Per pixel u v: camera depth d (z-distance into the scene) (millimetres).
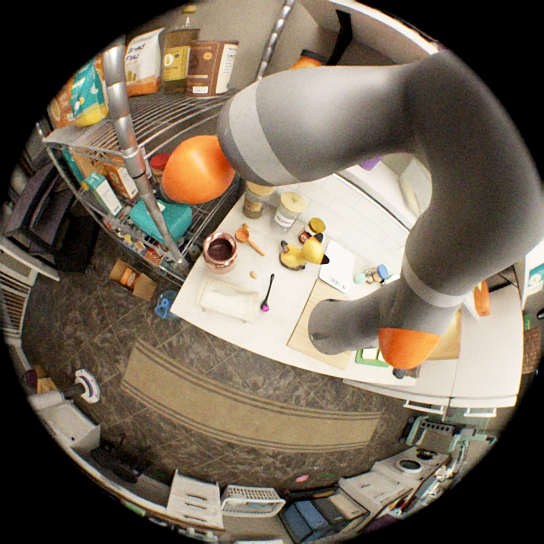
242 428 1066
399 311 236
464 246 67
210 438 941
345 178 307
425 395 595
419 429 1197
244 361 1316
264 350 561
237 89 306
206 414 1035
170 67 141
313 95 76
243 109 99
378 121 92
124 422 689
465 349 491
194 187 216
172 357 1139
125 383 876
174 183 215
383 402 1502
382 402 1499
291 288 669
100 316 987
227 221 684
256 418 1139
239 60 222
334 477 937
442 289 134
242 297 450
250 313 431
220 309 419
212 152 200
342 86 71
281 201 582
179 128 495
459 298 127
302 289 682
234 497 510
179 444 811
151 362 1053
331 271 731
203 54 120
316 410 1298
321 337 570
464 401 304
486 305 346
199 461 778
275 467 933
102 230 1213
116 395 784
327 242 803
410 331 215
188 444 842
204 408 1053
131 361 982
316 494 699
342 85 71
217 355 1268
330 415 1305
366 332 432
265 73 244
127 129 103
